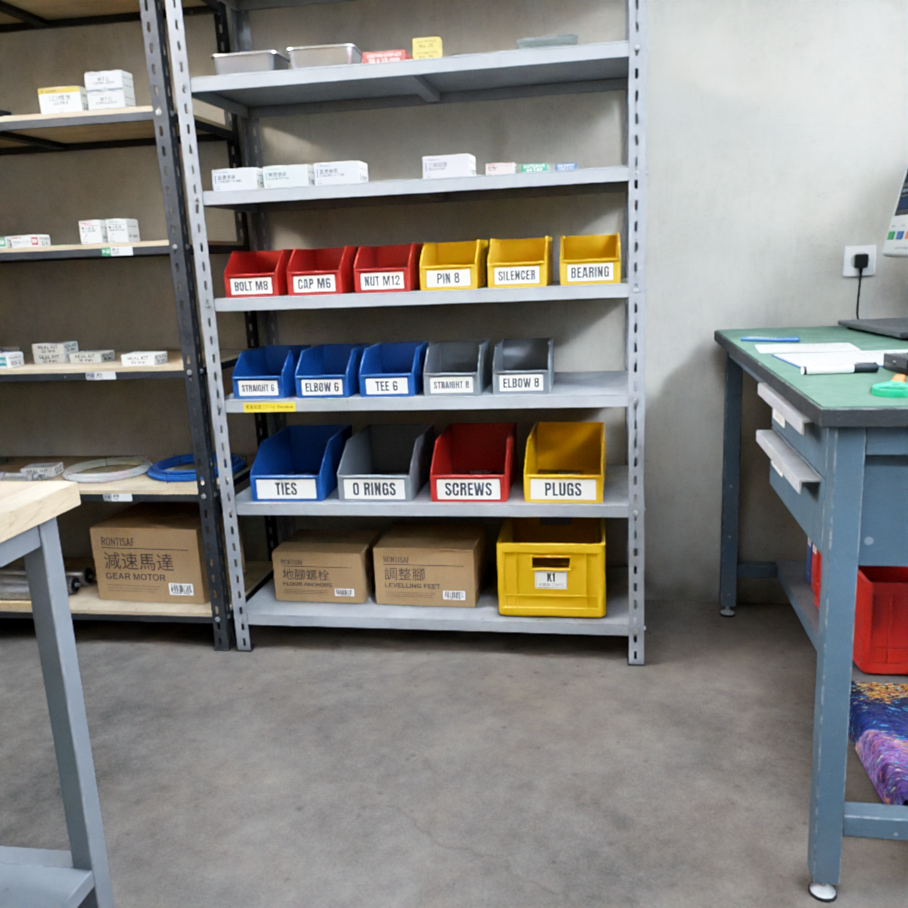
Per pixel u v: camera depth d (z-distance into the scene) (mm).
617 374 2552
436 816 1765
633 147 2065
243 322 2811
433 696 2246
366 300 2260
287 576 2593
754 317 2546
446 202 2601
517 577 2395
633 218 2101
